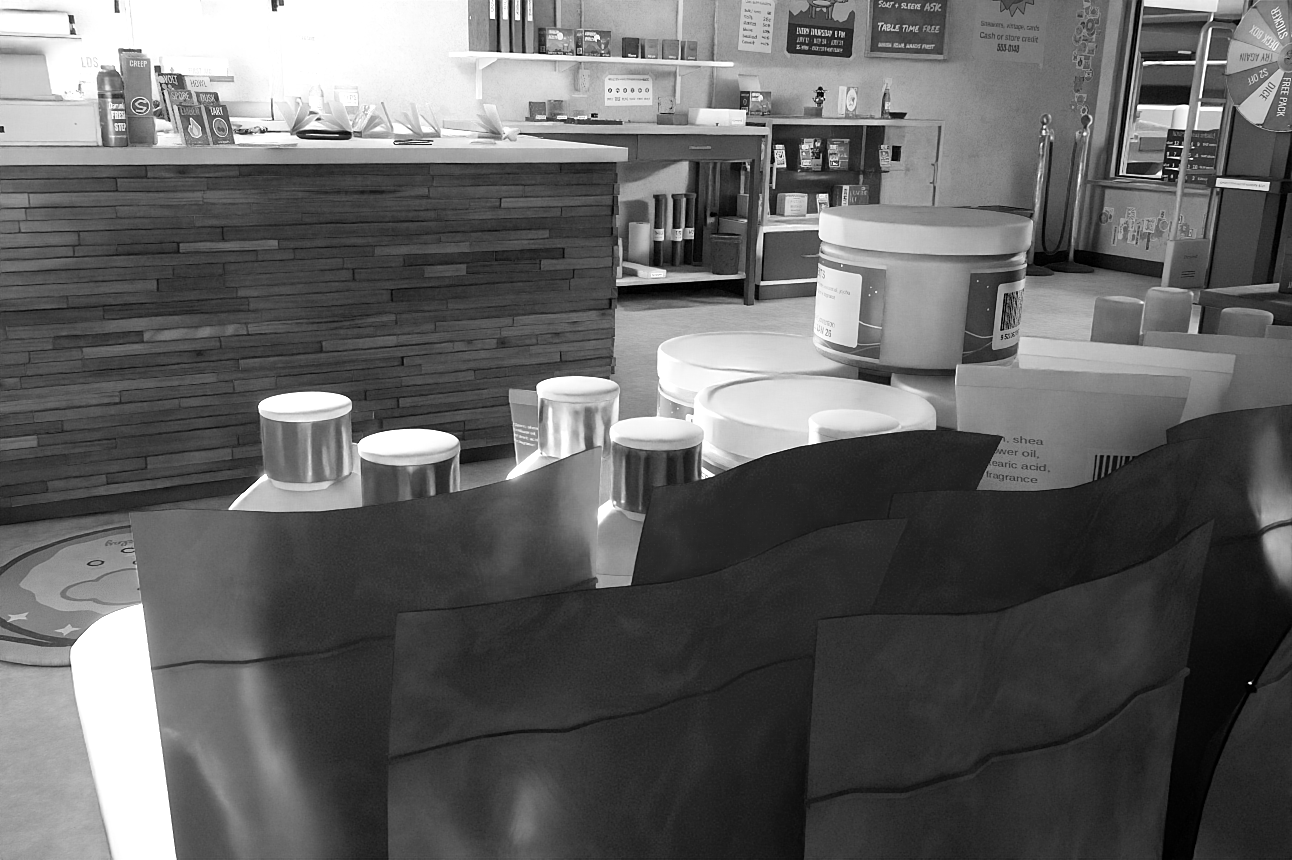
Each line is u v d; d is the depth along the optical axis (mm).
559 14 5888
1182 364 494
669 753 314
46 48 2710
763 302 6335
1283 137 4140
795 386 622
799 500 392
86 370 2810
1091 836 300
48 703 2086
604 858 304
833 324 670
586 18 5980
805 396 602
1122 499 385
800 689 331
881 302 644
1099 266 8023
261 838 327
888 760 265
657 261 6381
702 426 574
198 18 4838
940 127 6656
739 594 303
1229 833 349
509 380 3357
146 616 308
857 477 395
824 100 6658
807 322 5805
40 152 2632
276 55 4861
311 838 330
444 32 5647
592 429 535
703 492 366
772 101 6644
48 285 2724
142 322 2839
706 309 6085
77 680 654
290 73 5353
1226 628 428
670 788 314
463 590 352
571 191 3309
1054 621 289
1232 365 488
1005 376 453
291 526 313
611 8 6032
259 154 2860
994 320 647
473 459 3492
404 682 261
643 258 6302
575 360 3451
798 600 318
